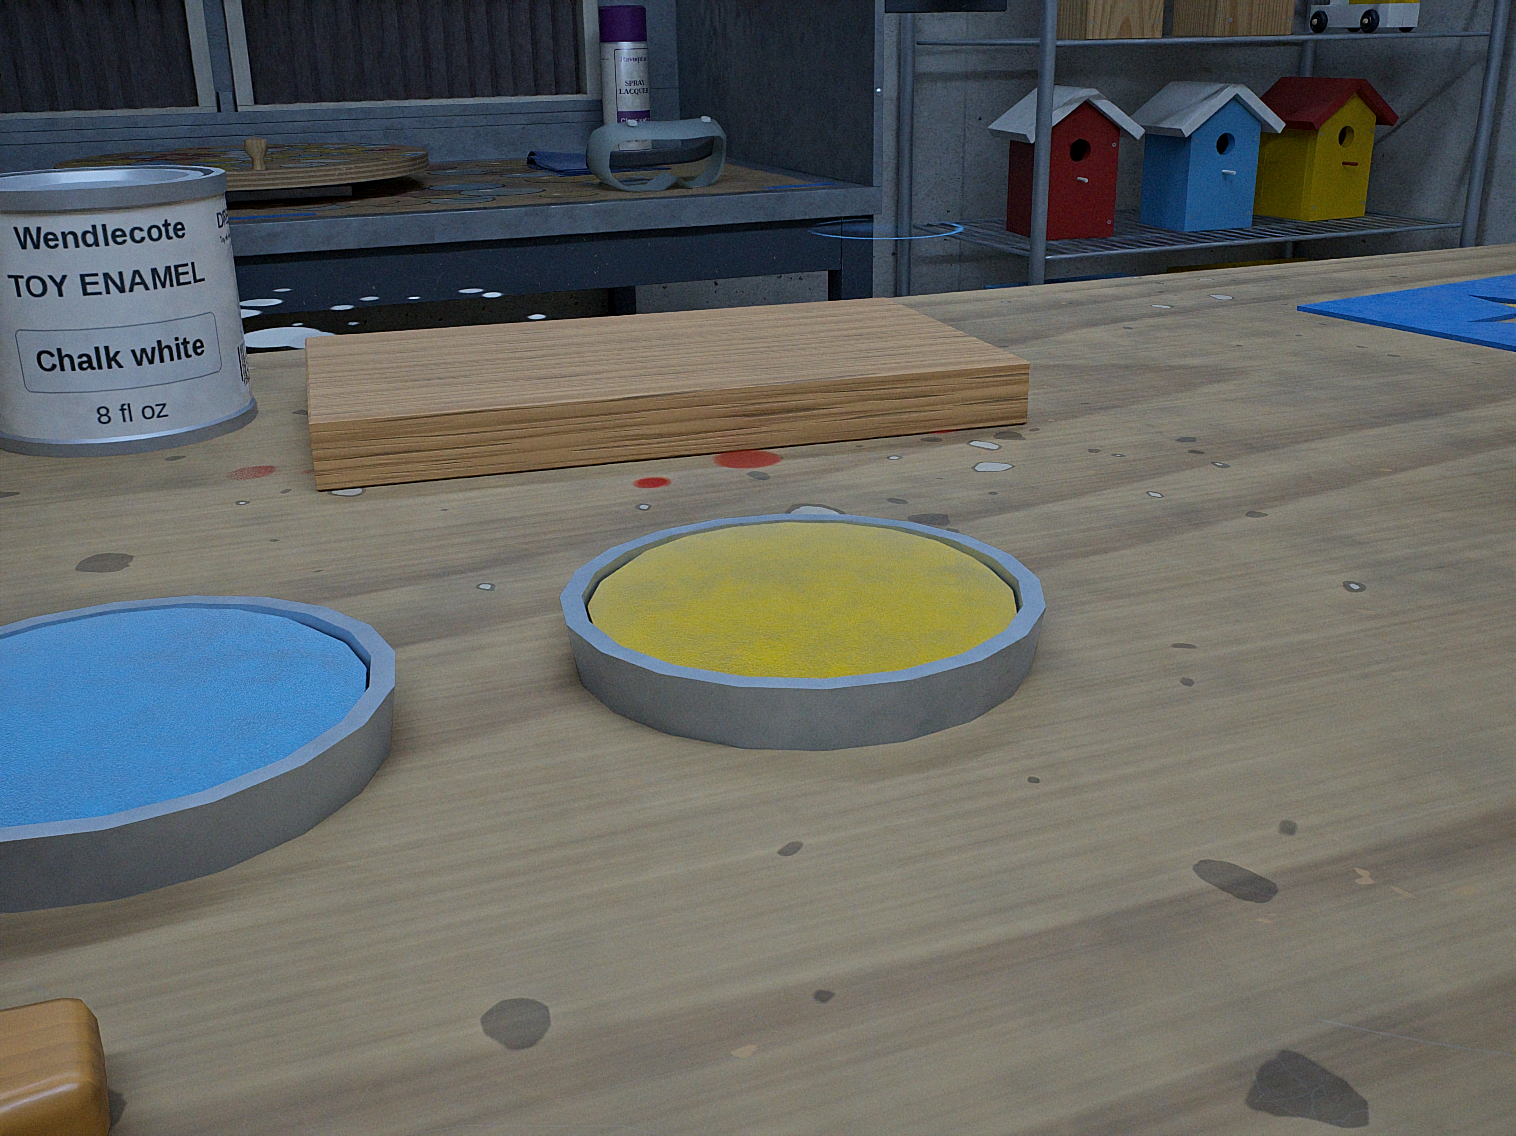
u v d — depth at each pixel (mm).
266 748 218
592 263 1562
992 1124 159
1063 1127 158
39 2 1829
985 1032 173
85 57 1878
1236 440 413
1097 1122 159
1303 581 309
